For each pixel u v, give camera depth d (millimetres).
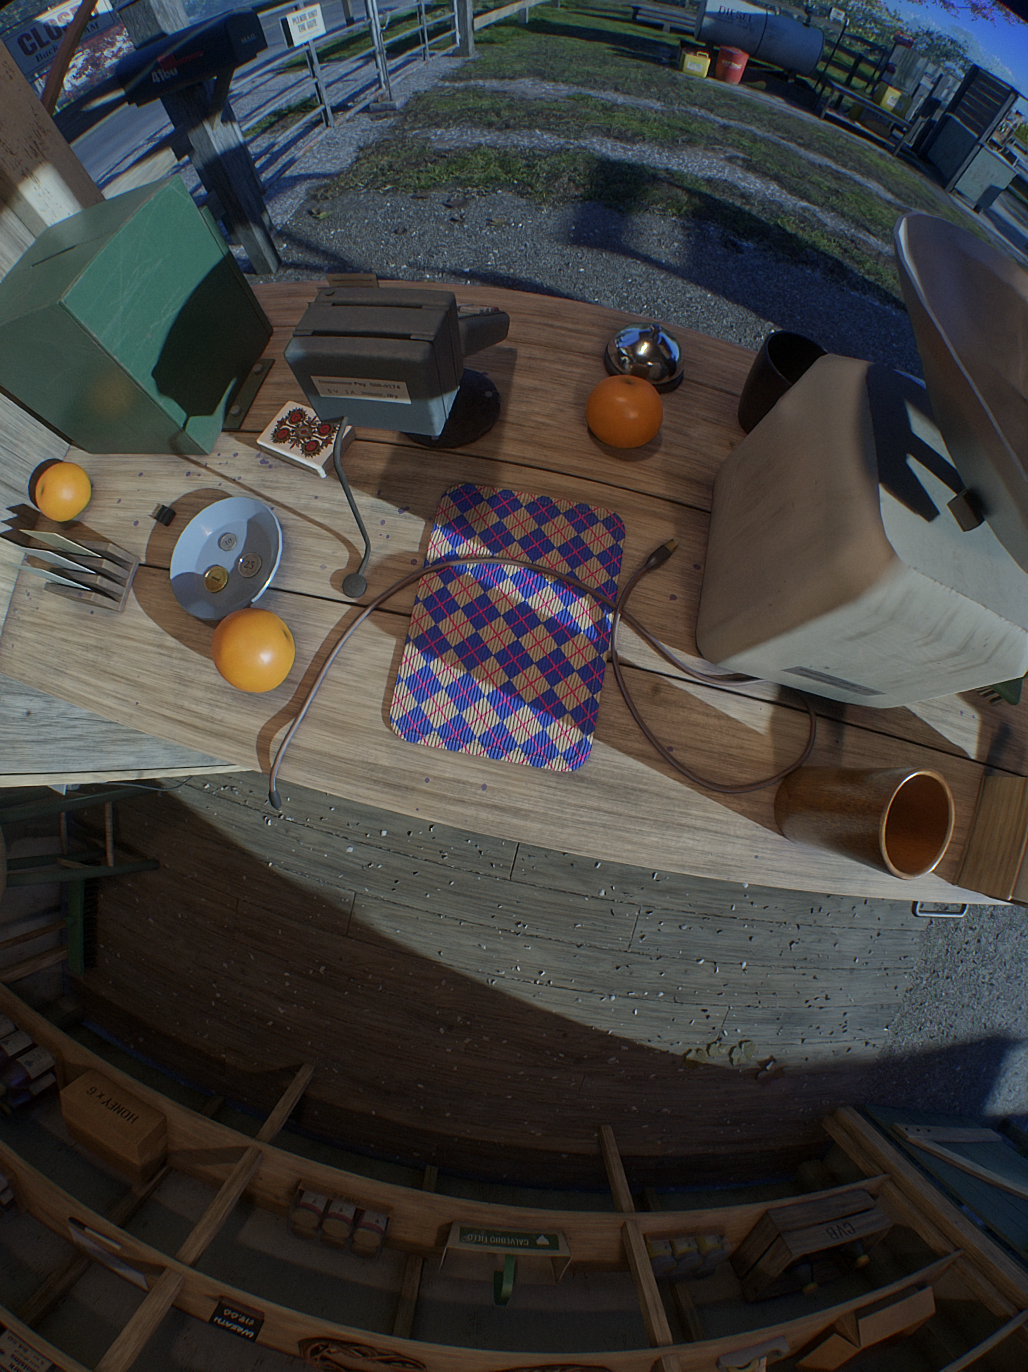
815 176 1630
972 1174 594
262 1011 1213
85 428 369
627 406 365
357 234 1508
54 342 223
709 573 384
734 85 1877
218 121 700
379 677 406
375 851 1265
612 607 404
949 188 1735
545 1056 1203
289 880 1257
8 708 445
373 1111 1178
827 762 397
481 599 408
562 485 422
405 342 217
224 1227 654
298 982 1225
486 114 1665
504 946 1239
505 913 1248
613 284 1461
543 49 1914
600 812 394
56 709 538
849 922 1232
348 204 1541
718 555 370
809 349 342
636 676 405
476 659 403
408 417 271
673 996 1219
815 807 330
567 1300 643
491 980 1229
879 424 202
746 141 1666
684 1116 1171
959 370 96
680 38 2144
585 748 396
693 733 400
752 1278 588
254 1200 756
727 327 1443
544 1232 742
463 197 1534
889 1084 1155
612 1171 953
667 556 405
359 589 407
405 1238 750
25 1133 572
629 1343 472
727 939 1236
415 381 235
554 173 1556
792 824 363
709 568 385
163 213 214
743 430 430
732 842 391
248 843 1266
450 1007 1220
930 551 195
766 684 404
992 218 1815
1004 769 396
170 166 812
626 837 392
